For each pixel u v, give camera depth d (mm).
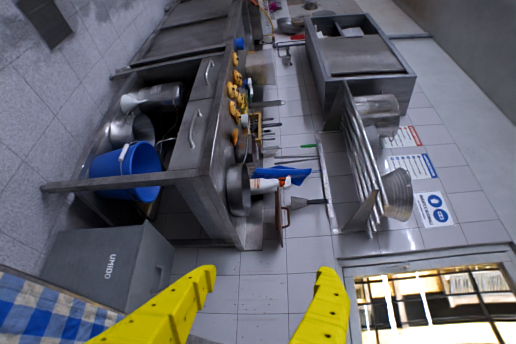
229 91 1307
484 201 1377
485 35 1847
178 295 89
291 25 3119
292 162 1727
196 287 98
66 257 1067
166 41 1855
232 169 1153
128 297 898
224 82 1265
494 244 1255
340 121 1834
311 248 1412
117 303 897
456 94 1971
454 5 2144
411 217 1411
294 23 2938
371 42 1988
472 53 2008
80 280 983
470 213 1351
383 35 2027
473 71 2026
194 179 974
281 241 1335
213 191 996
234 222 1246
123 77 1645
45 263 1069
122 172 1098
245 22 2638
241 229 1396
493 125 1710
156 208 1683
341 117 1952
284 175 1644
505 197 1366
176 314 81
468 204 1386
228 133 1264
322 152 1774
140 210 1517
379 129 1549
